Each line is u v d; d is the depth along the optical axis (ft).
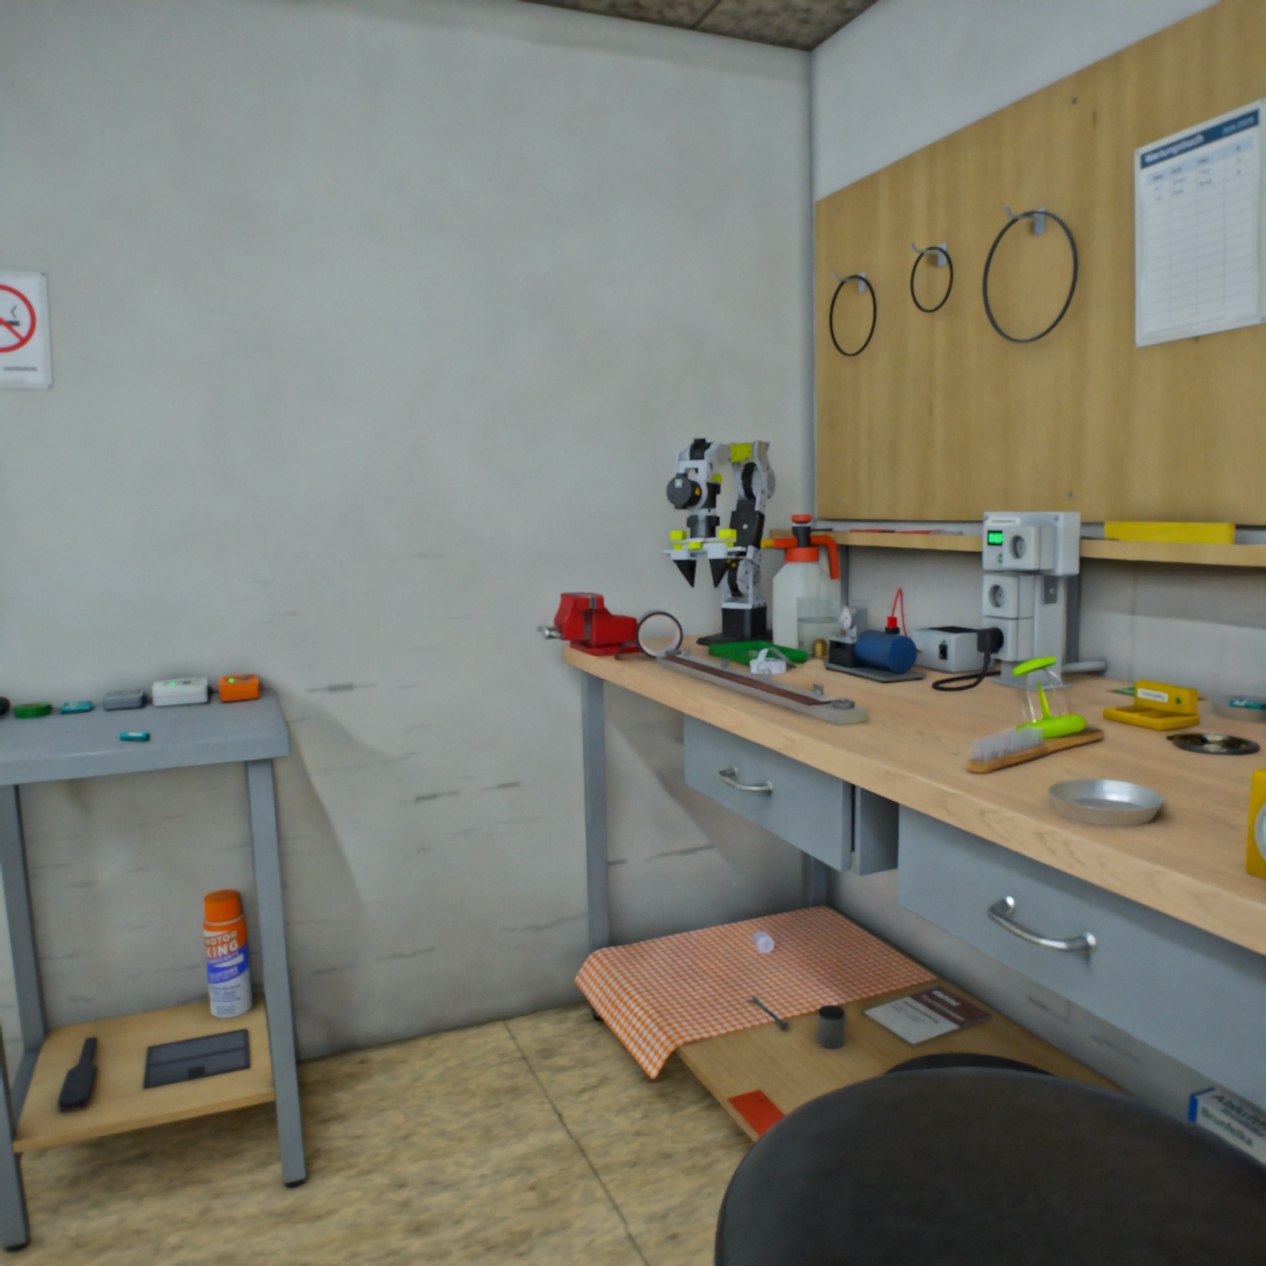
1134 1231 1.890
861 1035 6.395
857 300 7.630
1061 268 5.779
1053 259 5.828
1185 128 4.953
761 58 7.892
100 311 6.306
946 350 6.750
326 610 7.047
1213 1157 2.123
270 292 6.688
